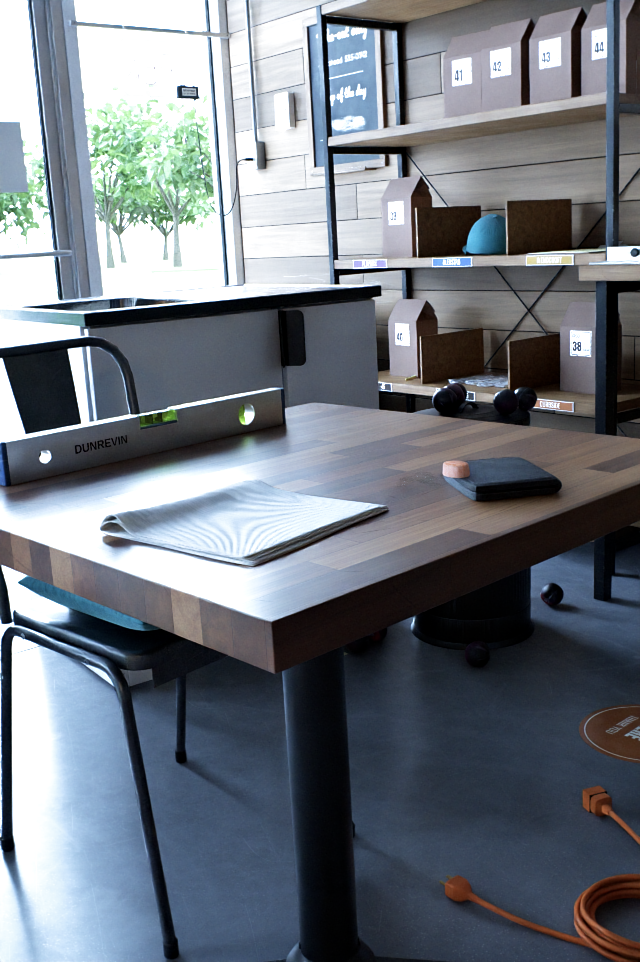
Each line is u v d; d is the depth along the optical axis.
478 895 1.628
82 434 1.275
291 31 4.237
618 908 1.576
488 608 2.560
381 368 4.208
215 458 1.304
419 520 0.975
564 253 2.996
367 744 2.134
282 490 1.091
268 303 2.455
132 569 0.876
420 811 1.875
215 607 0.786
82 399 2.301
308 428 1.470
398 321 3.738
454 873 1.688
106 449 1.302
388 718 2.242
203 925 1.594
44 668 2.616
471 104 3.309
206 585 0.825
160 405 2.359
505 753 2.064
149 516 0.995
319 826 1.286
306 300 2.515
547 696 2.302
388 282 4.082
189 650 1.546
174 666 1.532
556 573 3.104
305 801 1.283
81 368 2.274
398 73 3.796
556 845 1.747
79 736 2.240
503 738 2.125
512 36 3.131
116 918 1.622
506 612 2.577
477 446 1.287
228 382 2.451
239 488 1.086
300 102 4.278
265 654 0.751
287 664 0.755
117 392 2.294
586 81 2.971
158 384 2.348
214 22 4.546
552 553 0.971
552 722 2.180
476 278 3.731
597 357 2.717
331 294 2.554
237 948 1.537
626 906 1.579
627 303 3.271
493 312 3.701
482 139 3.589
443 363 3.610
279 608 0.765
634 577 3.029
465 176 3.680
